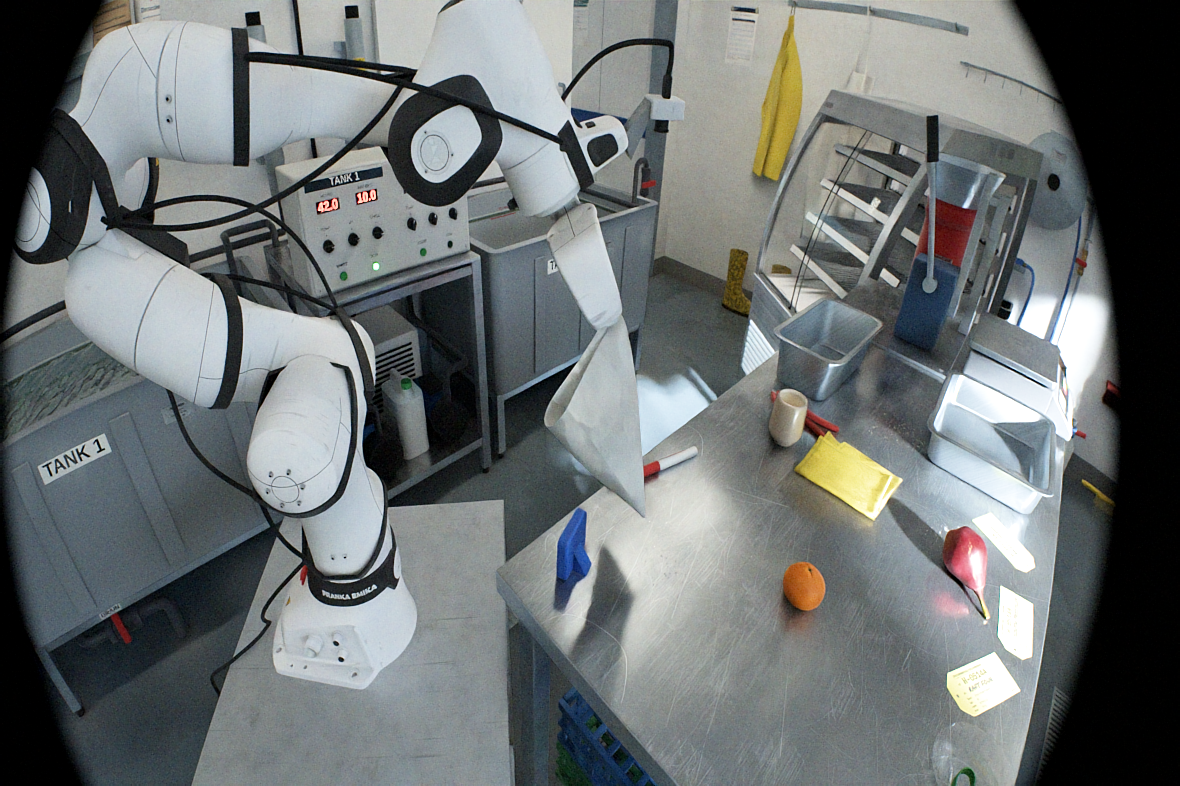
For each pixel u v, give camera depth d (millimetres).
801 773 546
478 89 442
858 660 651
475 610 793
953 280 1208
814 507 870
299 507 495
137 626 1476
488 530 918
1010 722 565
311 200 1443
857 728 582
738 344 3347
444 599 806
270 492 479
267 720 644
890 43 2533
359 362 596
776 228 3409
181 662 1567
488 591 821
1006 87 2154
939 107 2450
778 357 1162
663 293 3935
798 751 565
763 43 3078
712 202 3725
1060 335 2256
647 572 759
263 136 460
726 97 3389
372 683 697
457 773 614
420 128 443
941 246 1348
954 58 2311
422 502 2187
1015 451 998
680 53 3475
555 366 2426
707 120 3552
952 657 647
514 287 2068
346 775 602
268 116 455
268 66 441
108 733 1344
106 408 1188
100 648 1557
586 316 503
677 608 714
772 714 600
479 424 2215
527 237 2877
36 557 1133
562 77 2785
